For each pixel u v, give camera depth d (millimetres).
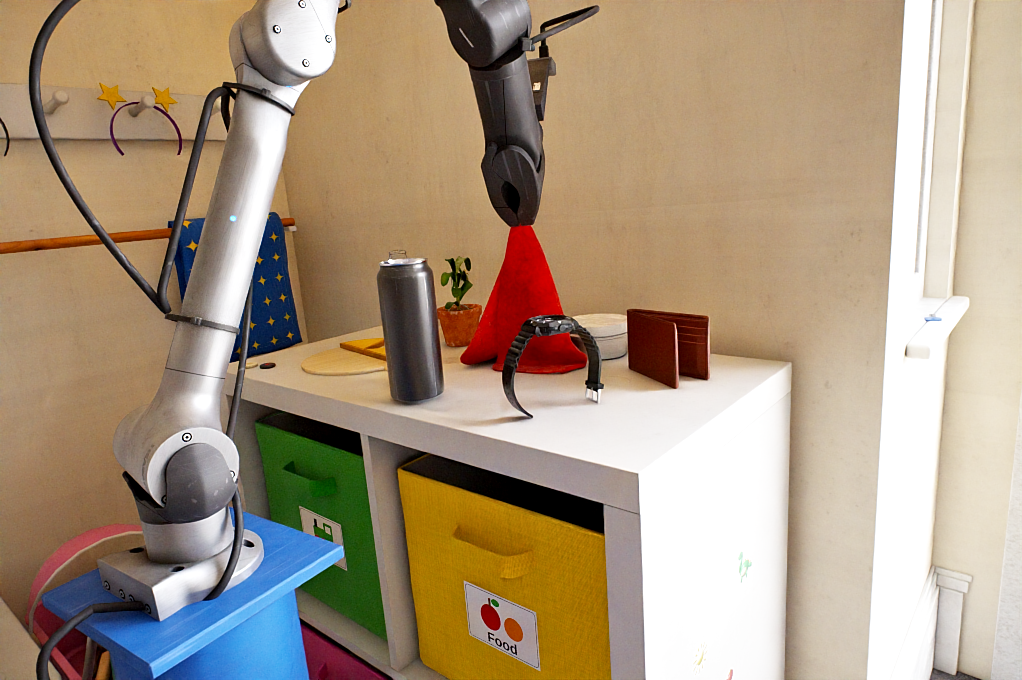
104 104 1211
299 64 521
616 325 890
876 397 794
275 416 1079
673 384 757
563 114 993
